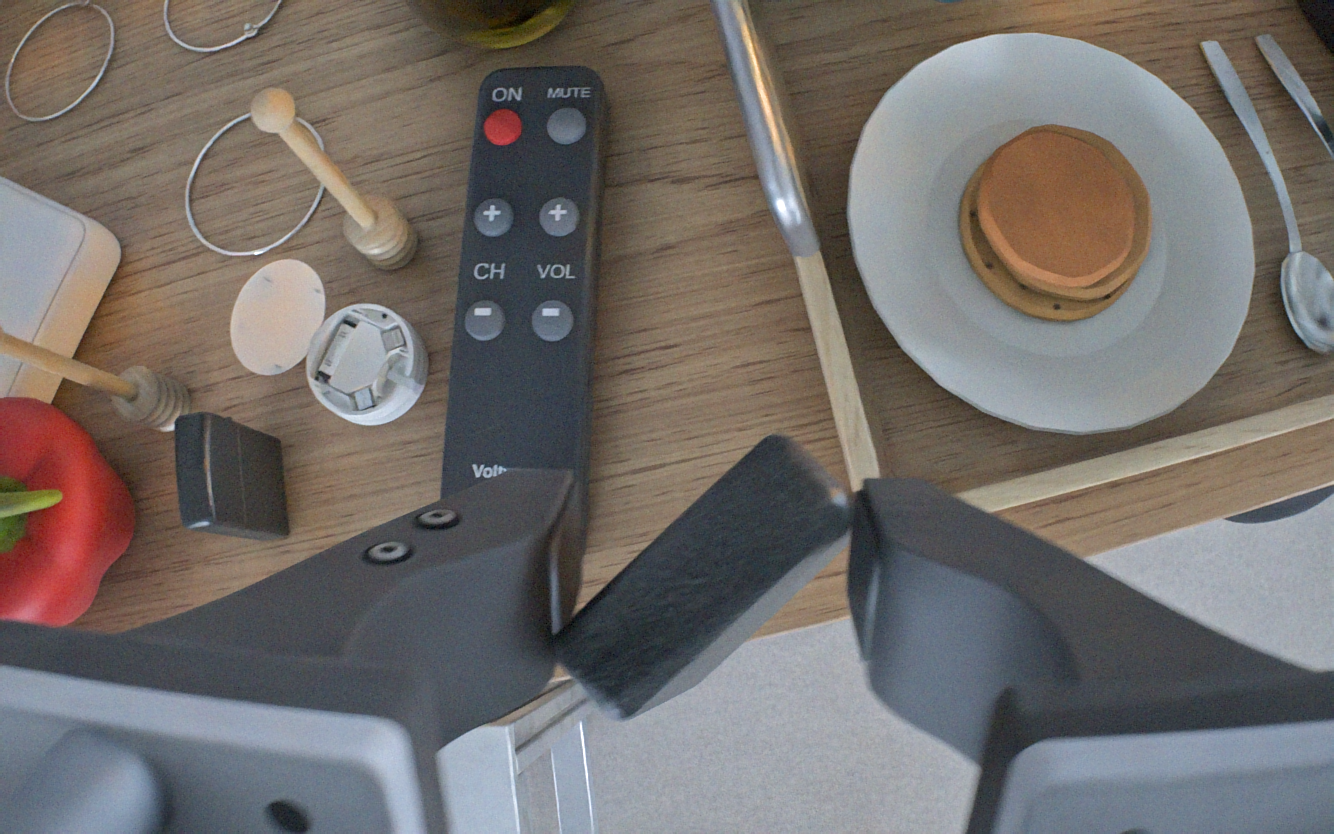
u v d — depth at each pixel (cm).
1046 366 30.5
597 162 32.4
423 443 32.8
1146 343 30.3
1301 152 32.0
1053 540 30.5
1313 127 32.2
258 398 33.6
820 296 29.2
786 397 32.2
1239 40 33.2
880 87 33.7
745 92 27.4
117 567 32.7
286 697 5.6
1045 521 30.7
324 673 5.9
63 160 36.6
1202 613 105.9
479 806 63.1
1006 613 9.1
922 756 105.4
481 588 10.0
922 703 10.2
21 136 37.2
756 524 10.0
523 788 66.6
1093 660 7.6
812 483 10.1
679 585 10.0
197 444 27.4
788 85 33.9
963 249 31.4
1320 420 27.2
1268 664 7.3
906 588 10.1
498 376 30.9
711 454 32.0
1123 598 8.7
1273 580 105.8
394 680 5.8
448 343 33.5
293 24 36.9
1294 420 27.2
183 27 37.5
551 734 78.8
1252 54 33.0
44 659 5.8
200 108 36.5
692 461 32.0
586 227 31.7
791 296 32.9
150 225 35.5
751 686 108.7
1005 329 31.0
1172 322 30.3
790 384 32.3
